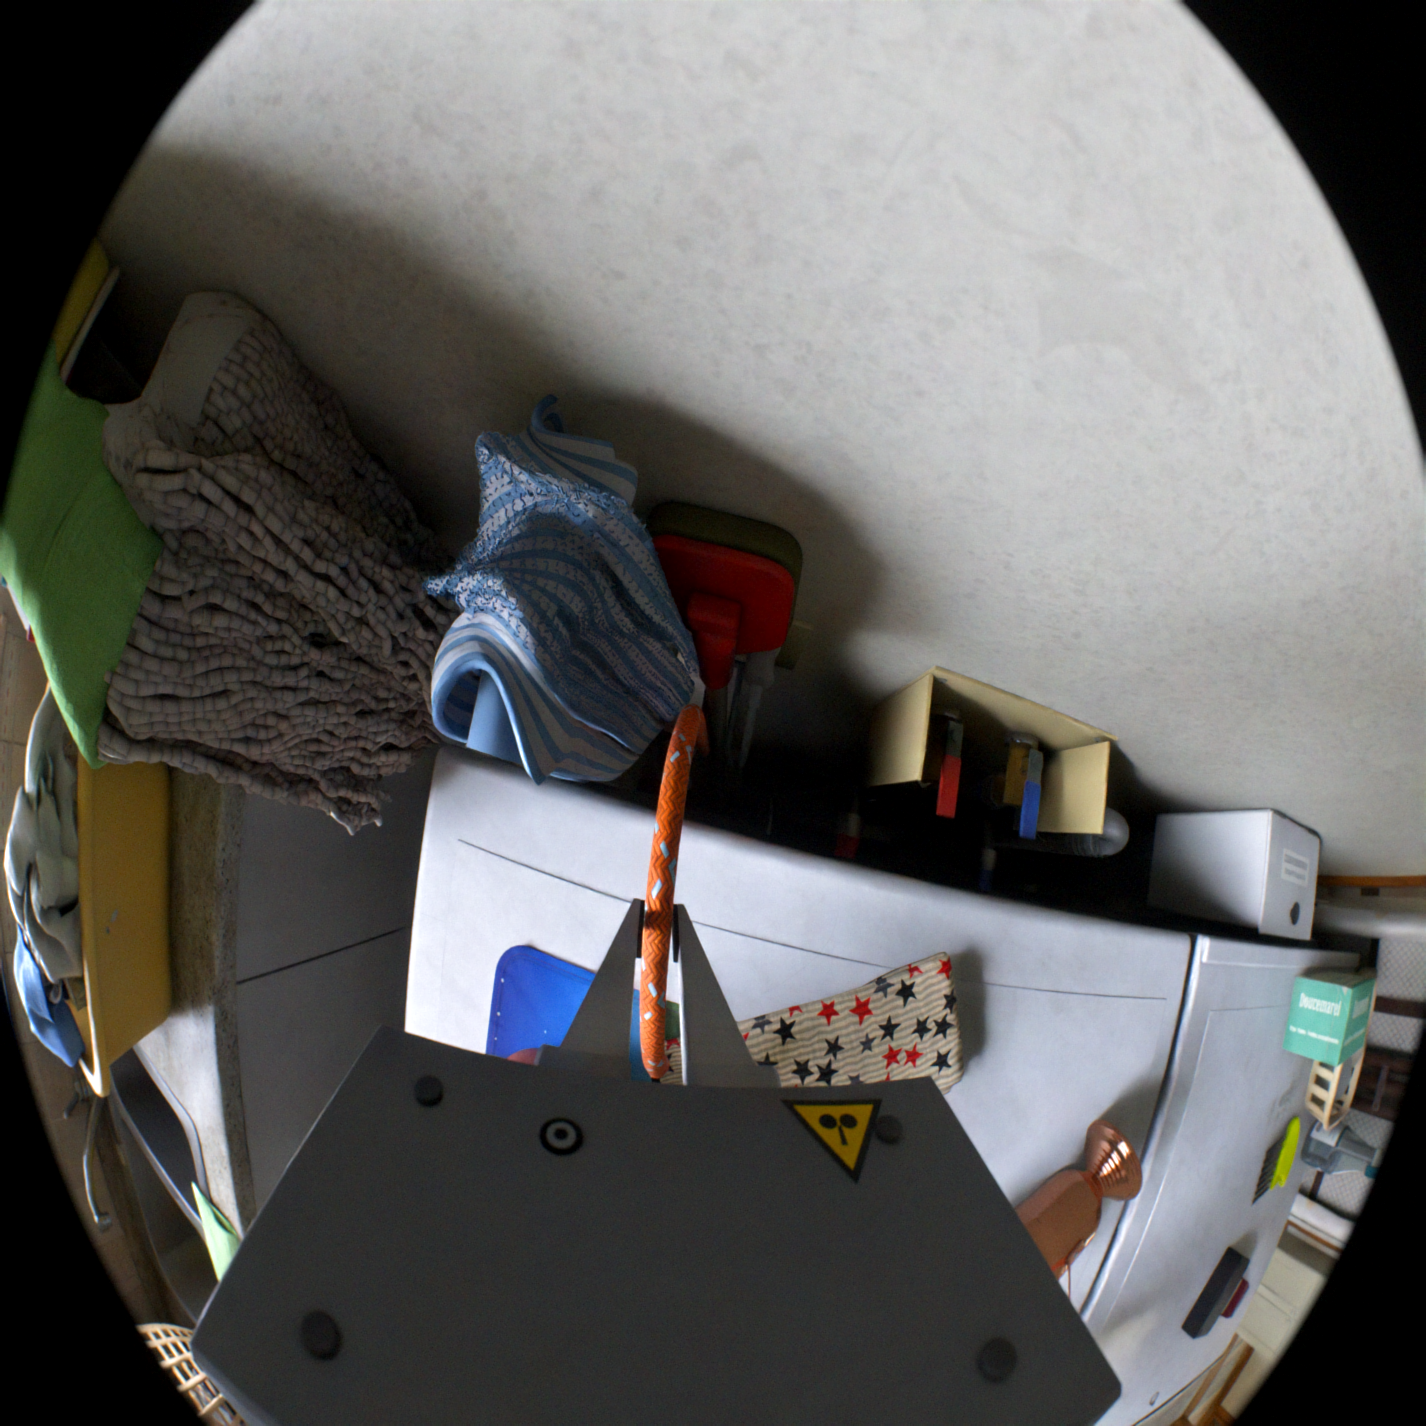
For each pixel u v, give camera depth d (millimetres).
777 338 143
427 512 330
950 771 418
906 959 316
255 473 136
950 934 317
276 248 99
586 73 70
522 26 57
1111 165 53
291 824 526
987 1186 72
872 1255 62
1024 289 94
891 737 453
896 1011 294
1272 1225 266
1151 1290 279
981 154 68
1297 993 296
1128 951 313
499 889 319
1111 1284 286
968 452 161
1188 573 153
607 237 117
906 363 136
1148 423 107
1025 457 150
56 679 65
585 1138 79
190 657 132
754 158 88
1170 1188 293
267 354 132
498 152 89
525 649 165
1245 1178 285
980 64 50
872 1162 80
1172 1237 286
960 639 313
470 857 321
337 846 635
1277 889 332
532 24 57
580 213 109
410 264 123
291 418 161
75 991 181
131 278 65
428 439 235
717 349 154
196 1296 330
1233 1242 274
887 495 204
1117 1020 307
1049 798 459
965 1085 306
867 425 169
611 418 202
